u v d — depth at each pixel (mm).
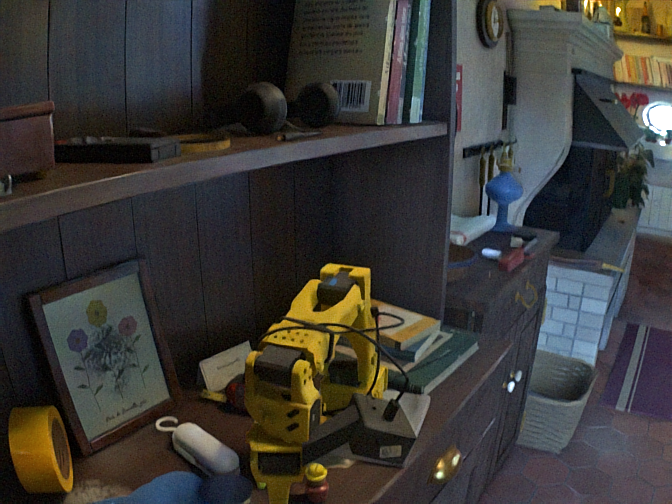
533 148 1996
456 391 830
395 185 1018
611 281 1961
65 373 631
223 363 842
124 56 647
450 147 941
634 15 4096
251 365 464
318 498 585
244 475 636
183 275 815
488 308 1044
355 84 816
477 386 845
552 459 1753
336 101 755
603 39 2156
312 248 1081
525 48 1895
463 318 1081
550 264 2075
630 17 4125
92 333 667
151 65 685
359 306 551
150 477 617
